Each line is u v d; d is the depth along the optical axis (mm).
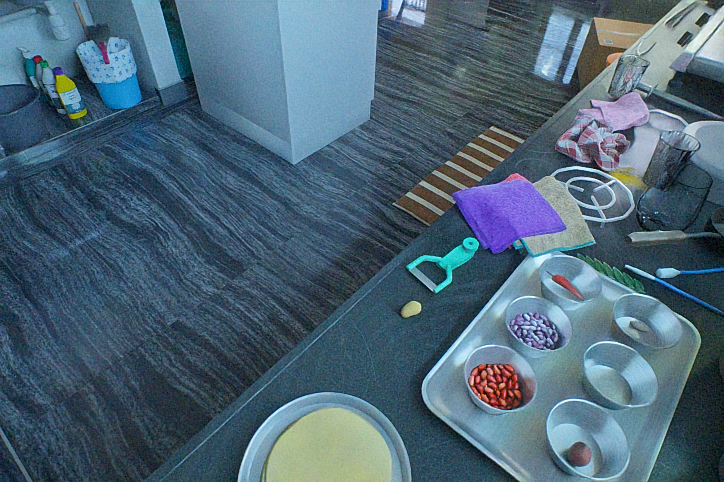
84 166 2205
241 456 526
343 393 583
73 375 1455
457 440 545
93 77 2334
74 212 1979
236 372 1479
